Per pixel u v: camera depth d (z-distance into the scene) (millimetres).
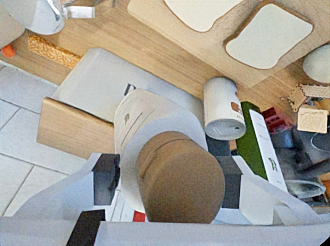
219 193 76
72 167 399
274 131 416
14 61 449
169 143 81
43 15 220
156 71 399
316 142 486
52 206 60
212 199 75
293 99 373
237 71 342
